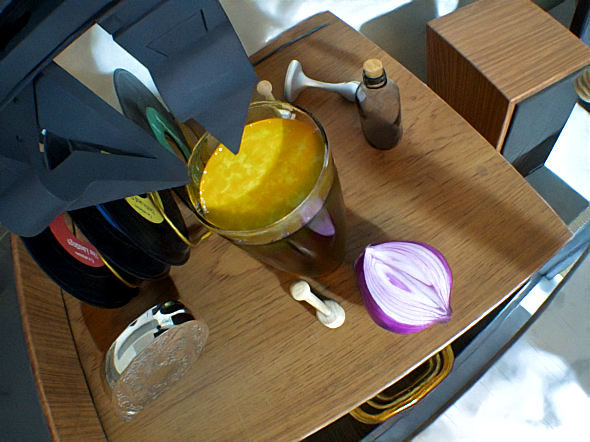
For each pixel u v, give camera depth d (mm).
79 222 234
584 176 576
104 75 390
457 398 336
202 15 63
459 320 291
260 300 341
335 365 303
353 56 423
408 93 384
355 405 287
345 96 387
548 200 581
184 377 330
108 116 111
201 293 358
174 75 68
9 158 66
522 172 561
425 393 366
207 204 223
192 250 379
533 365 322
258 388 311
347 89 380
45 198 75
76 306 394
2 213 75
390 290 266
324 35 449
